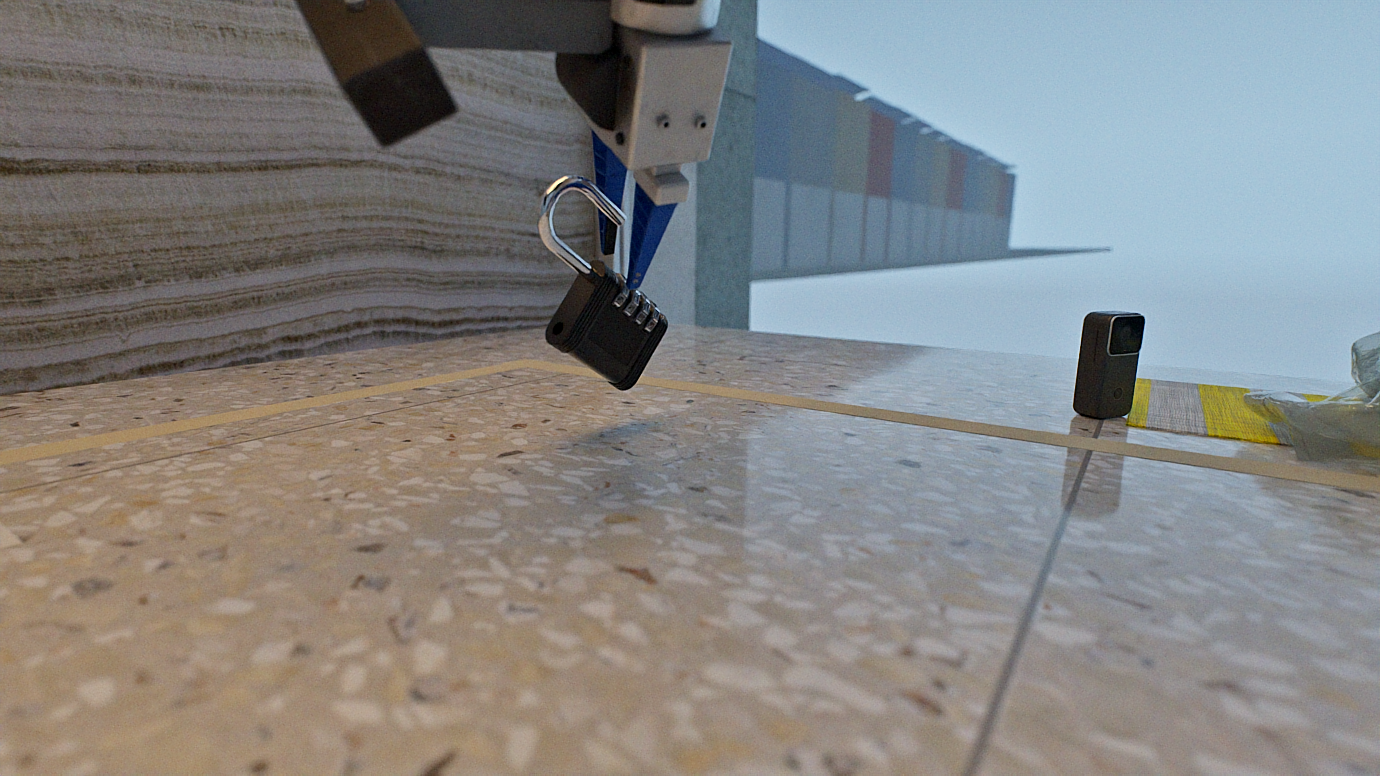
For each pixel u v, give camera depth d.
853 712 0.188
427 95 0.234
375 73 0.222
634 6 0.294
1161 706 0.193
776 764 0.169
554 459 0.403
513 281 0.963
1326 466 0.405
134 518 0.315
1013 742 0.178
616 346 0.433
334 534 0.299
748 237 1.677
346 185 0.755
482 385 0.606
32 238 0.556
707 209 1.514
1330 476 0.387
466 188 0.882
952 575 0.266
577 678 0.202
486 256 0.920
